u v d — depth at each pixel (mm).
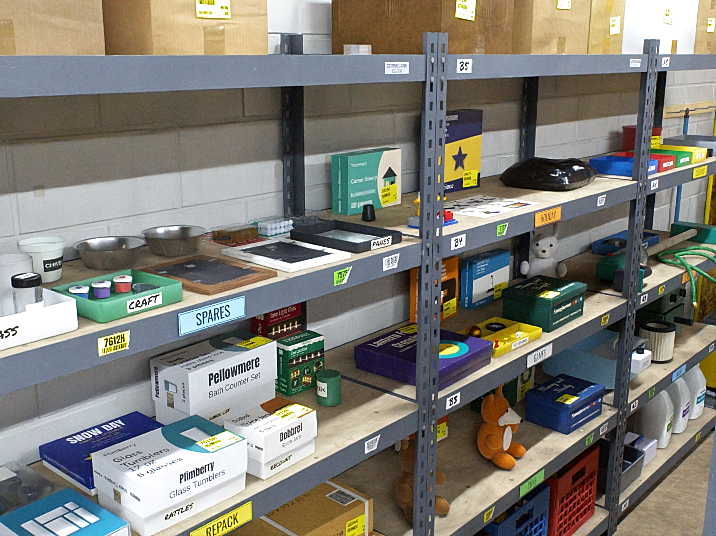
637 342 3309
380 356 2230
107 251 1648
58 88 1190
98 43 1255
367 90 2419
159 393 1915
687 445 3732
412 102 2589
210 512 1580
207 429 1674
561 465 2729
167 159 1929
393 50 2037
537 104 3174
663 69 2828
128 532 1457
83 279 1610
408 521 2320
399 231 1929
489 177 2932
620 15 2659
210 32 1452
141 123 1861
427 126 1865
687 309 4887
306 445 1791
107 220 1840
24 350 1227
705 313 4938
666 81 4086
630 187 2781
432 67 1848
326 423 1959
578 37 2403
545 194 2583
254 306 1555
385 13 2033
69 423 1847
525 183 2675
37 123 1676
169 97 1906
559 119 3325
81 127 1751
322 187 2348
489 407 2595
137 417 1887
